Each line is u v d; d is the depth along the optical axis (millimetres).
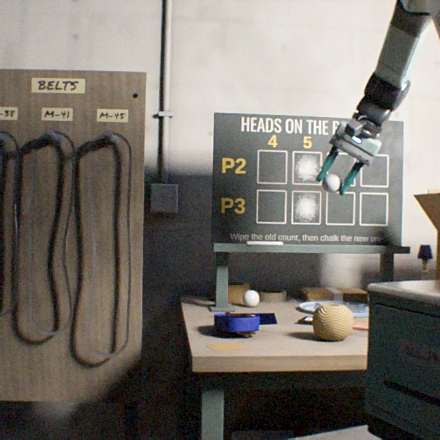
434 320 601
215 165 1438
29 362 1381
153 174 1702
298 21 1738
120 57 1689
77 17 1675
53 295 1385
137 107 1398
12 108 1370
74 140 1385
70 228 1387
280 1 1732
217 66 1716
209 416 1001
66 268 1358
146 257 1703
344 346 1051
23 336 1379
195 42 1709
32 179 1345
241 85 1724
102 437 1696
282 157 1454
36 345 1382
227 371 973
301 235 1461
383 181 1480
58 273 1385
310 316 1371
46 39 1667
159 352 1710
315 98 1745
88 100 1387
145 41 1695
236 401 1733
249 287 1595
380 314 682
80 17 1676
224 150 1440
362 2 1756
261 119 1448
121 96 1395
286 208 1456
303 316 1370
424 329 614
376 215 1479
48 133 1294
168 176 1706
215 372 1001
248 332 1108
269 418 1743
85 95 1386
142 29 1694
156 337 1708
